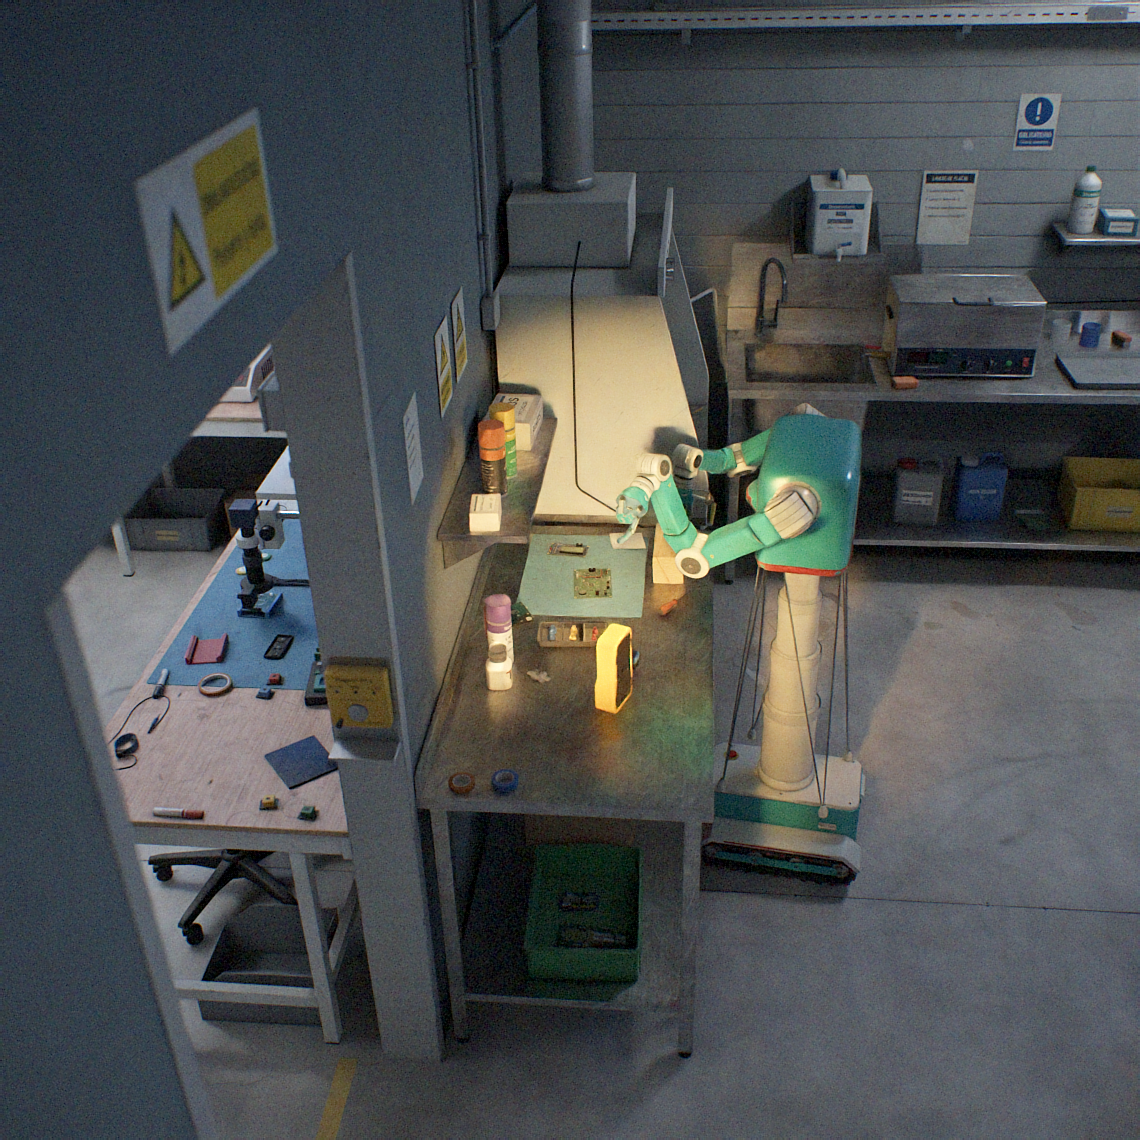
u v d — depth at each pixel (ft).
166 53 4.664
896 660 15.629
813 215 15.845
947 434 18.106
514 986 10.562
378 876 9.600
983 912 12.001
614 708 10.077
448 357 10.077
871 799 13.426
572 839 11.654
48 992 3.991
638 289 11.846
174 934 12.030
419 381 9.102
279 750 10.330
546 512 12.984
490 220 11.985
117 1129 4.515
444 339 9.896
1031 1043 10.708
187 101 4.866
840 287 17.132
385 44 7.856
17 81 3.657
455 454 10.562
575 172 12.371
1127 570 17.337
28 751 3.827
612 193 12.389
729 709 14.855
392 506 8.391
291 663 11.440
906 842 12.848
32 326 3.779
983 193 16.321
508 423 10.386
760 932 11.858
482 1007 11.188
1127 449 17.953
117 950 4.473
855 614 16.558
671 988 10.501
